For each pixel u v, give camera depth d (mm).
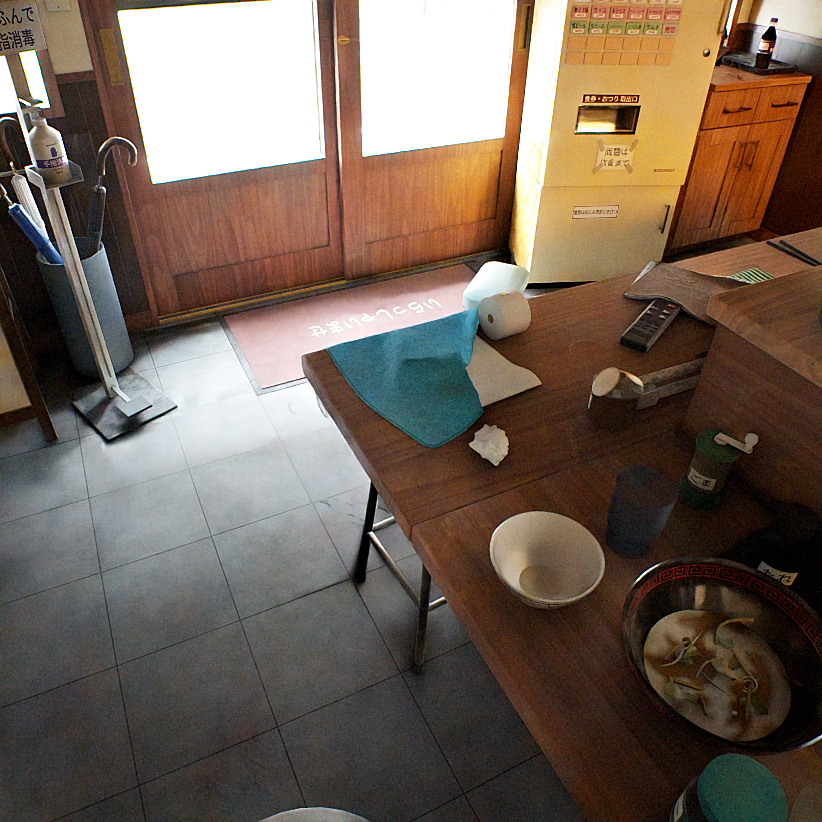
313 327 2716
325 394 1049
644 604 678
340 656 1585
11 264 2336
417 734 1440
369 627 1648
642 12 2277
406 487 887
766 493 859
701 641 668
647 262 2935
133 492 1993
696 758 612
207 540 1855
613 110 2585
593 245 2855
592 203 2734
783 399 799
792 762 608
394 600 1711
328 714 1472
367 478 2056
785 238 1536
